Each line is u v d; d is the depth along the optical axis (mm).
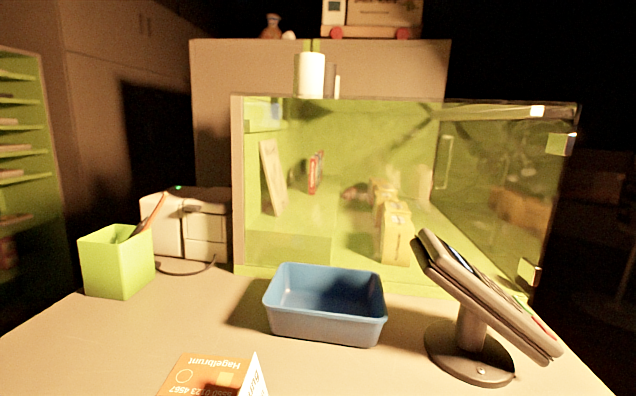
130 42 2013
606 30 4715
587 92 5006
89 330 363
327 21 971
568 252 3004
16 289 1756
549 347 295
